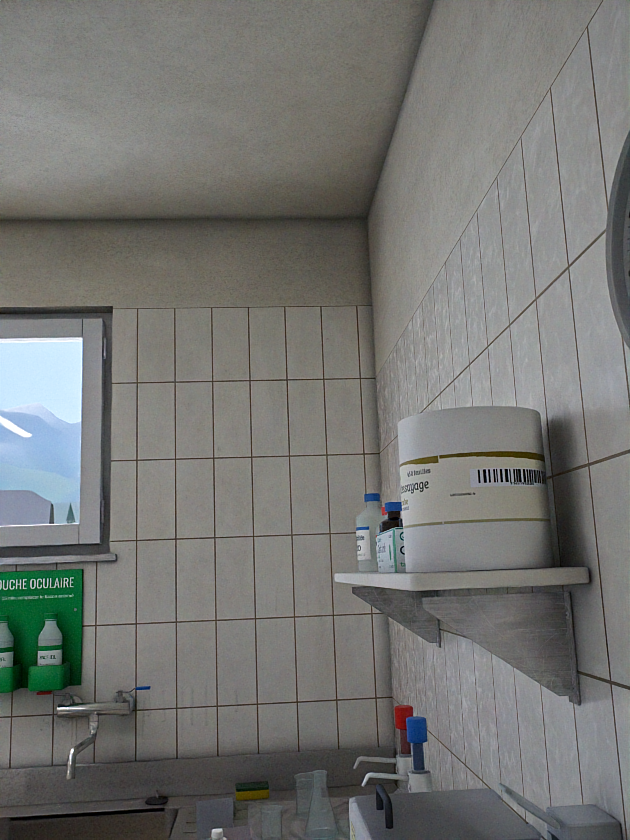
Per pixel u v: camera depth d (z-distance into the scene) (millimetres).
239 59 1851
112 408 2532
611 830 885
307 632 2446
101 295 2599
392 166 2212
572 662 1008
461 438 981
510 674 1272
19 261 2601
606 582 913
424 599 1017
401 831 995
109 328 2652
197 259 2646
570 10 976
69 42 1770
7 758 2318
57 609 2398
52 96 1965
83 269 2611
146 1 1653
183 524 2480
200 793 2315
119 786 2303
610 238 789
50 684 2271
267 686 2408
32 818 2178
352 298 2660
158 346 2581
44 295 2585
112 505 2476
